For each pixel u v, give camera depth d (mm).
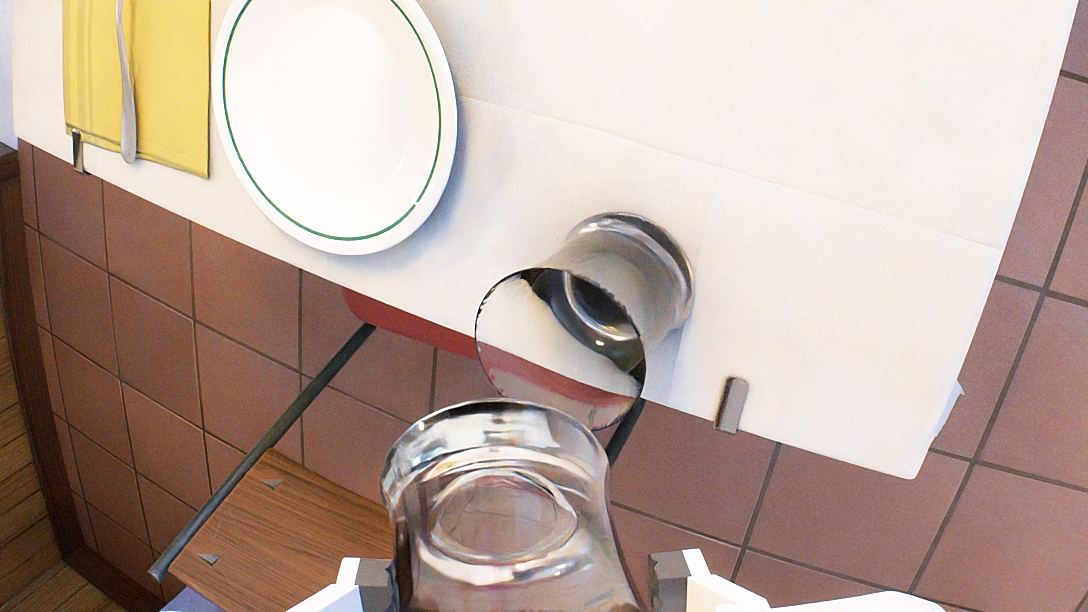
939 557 1377
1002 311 1238
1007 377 1263
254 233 624
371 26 537
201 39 589
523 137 534
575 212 537
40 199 1854
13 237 1873
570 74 514
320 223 582
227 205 625
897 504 1373
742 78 485
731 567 1503
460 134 546
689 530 1507
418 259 582
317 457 1745
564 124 524
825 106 476
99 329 1899
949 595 1392
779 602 1497
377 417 1651
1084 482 1267
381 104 550
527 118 530
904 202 477
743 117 491
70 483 2201
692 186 511
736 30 479
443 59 515
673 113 502
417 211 550
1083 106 1128
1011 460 1295
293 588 738
